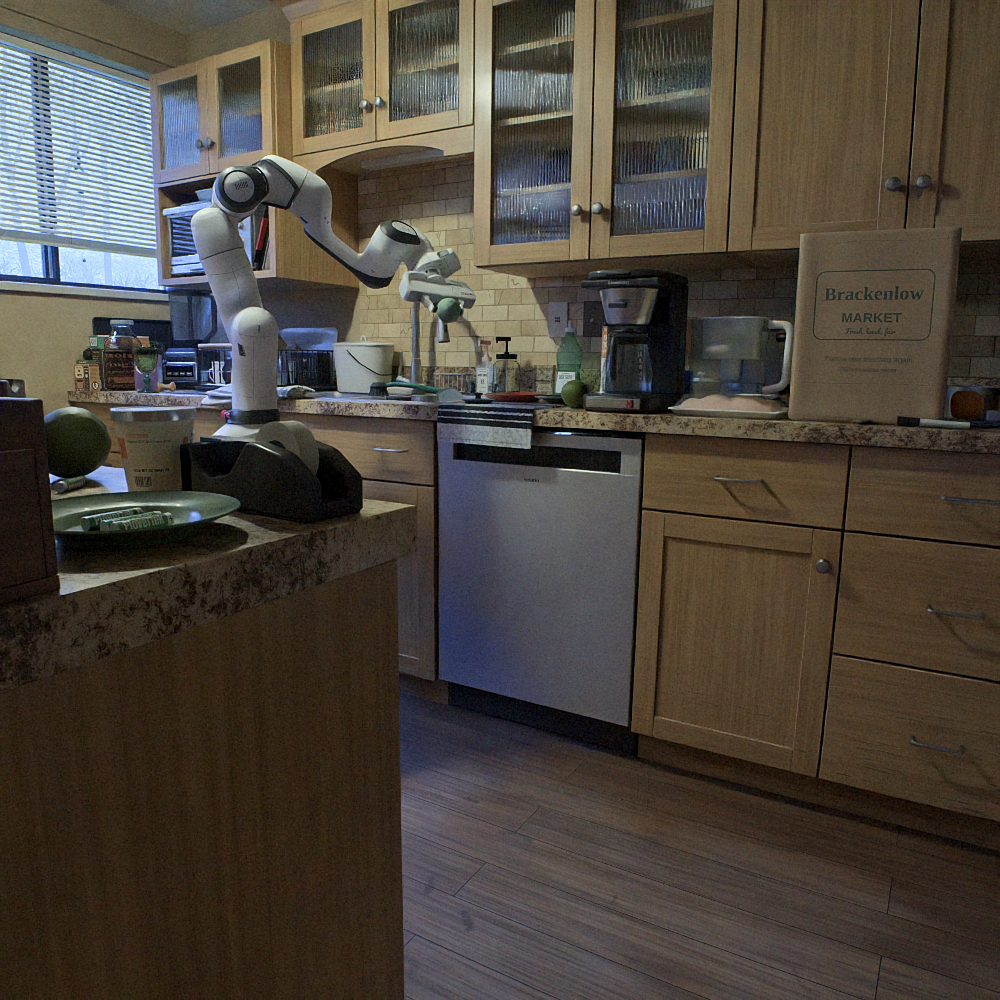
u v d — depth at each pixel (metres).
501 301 2.691
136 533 0.468
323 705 0.580
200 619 0.472
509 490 2.085
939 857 1.638
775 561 1.757
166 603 0.449
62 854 0.407
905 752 1.665
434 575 2.253
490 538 2.139
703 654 1.877
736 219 1.932
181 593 0.458
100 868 0.427
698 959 1.357
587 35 2.051
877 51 1.722
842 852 1.662
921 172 1.711
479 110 2.247
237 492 0.612
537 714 2.225
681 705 1.926
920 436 1.540
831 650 1.735
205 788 0.489
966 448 1.501
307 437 0.606
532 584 2.092
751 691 1.830
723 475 1.781
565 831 1.743
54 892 0.404
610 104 2.049
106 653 0.418
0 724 0.372
